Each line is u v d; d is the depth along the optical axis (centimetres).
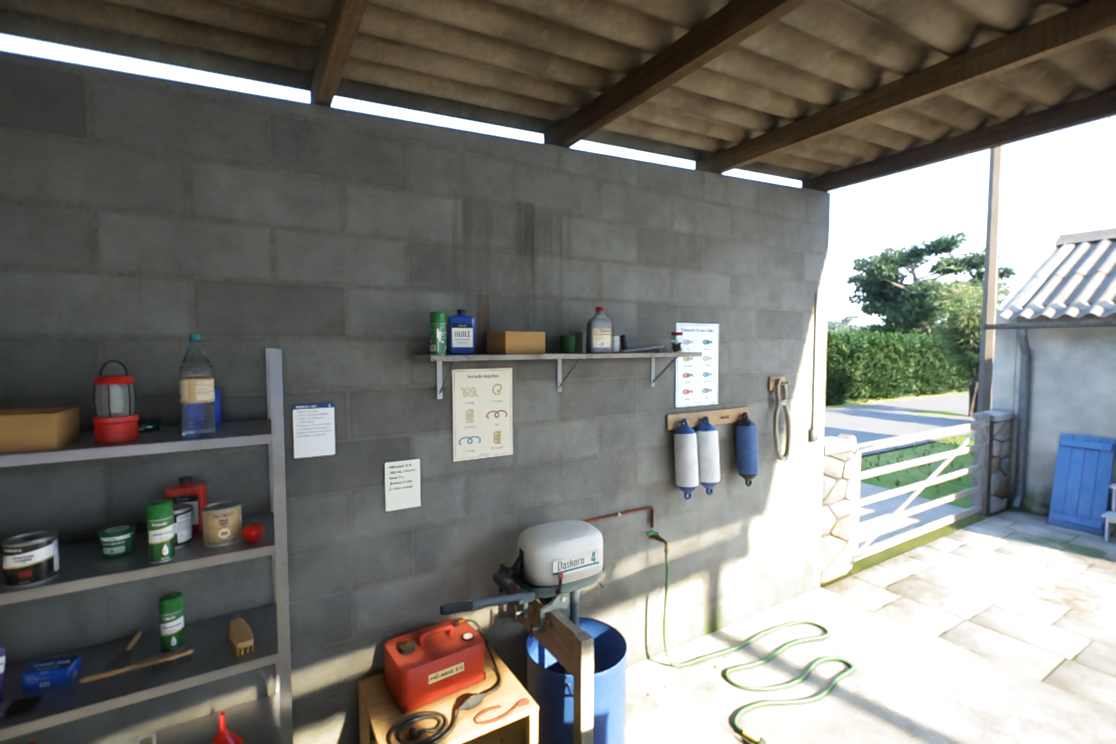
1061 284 584.5
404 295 218.9
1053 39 182.3
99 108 165.8
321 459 204.9
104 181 167.2
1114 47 211.3
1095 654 306.4
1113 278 545.2
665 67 191.7
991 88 250.7
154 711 180.5
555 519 263.8
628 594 291.7
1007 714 256.8
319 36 179.3
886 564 431.9
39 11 157.4
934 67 213.6
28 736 163.8
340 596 211.0
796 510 370.9
